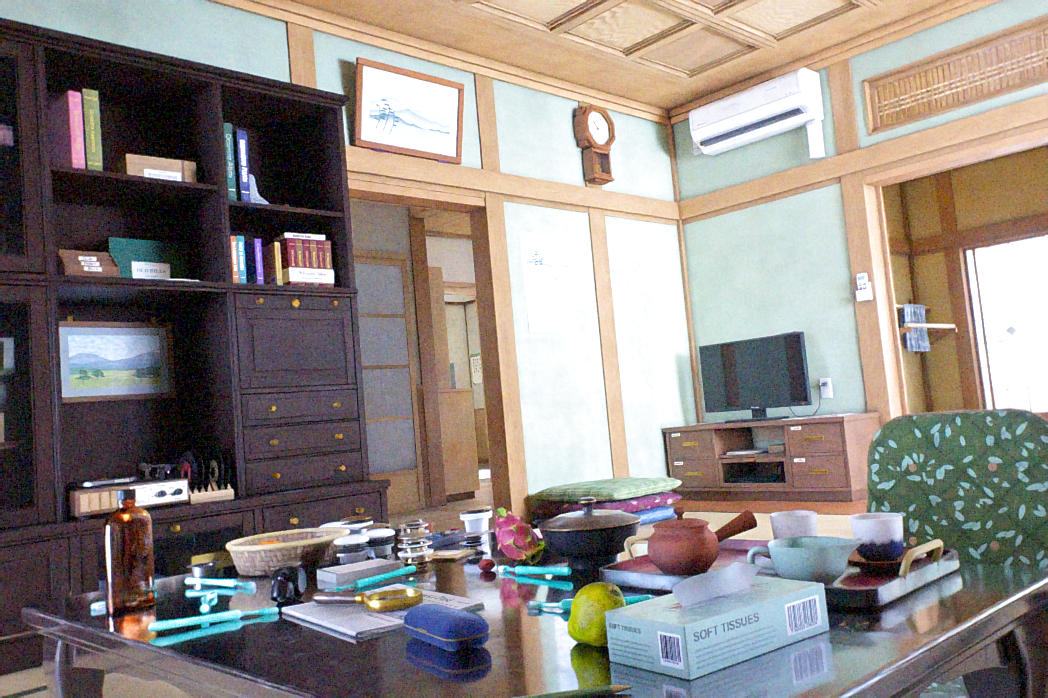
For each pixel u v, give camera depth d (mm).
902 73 5235
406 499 6693
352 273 3872
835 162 5454
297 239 3797
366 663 1078
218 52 4051
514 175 5214
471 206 5034
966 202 8573
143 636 1361
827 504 4975
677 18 4928
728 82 5912
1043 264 8152
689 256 6275
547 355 5267
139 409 3599
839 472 5018
